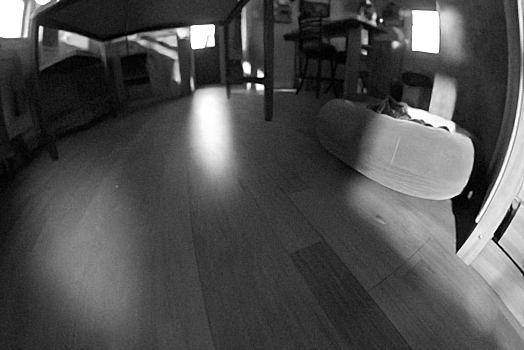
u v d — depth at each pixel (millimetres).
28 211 285
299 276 224
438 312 136
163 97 2079
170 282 211
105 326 139
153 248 258
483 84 354
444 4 336
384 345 127
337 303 185
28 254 180
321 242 272
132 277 209
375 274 212
